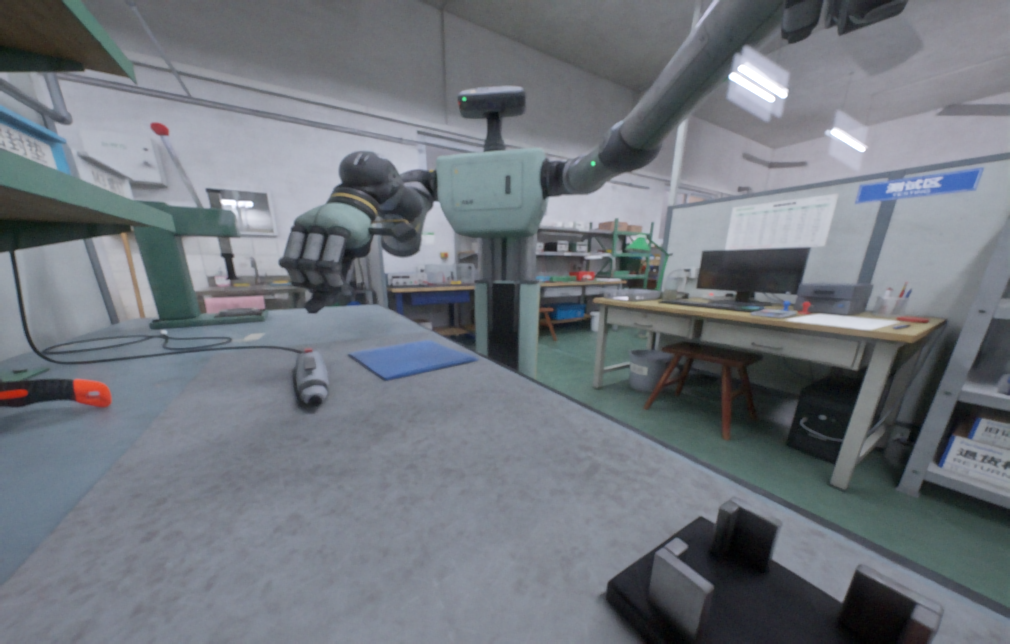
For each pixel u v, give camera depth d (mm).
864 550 180
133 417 336
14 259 486
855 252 1428
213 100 2192
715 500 216
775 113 4622
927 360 1302
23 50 393
